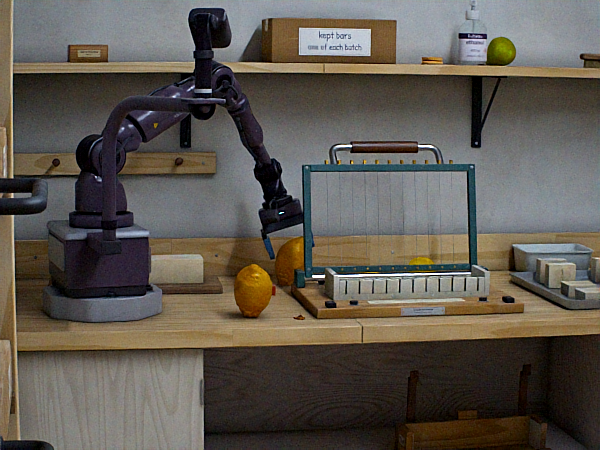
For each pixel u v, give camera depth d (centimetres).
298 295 284.0
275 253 315.2
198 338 253.1
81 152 263.2
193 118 310.7
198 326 256.0
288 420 321.2
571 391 316.0
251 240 313.8
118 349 250.8
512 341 328.9
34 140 304.8
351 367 322.3
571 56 325.2
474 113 322.0
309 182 289.2
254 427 319.9
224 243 312.8
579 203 330.4
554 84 325.3
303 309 274.2
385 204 321.5
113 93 306.7
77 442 254.5
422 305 267.9
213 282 295.7
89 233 255.0
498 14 320.6
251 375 318.2
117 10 304.4
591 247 329.4
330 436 316.4
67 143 306.2
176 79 308.9
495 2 320.0
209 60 219.9
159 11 306.1
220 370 316.7
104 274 258.2
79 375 252.9
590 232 329.1
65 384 252.7
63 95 304.7
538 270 305.7
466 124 322.6
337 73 293.2
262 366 318.4
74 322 257.6
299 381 320.4
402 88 318.6
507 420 302.9
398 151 297.6
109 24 304.5
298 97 314.5
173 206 312.5
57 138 305.7
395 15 316.1
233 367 317.1
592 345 303.2
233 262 313.7
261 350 317.8
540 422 298.3
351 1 313.8
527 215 328.3
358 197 320.1
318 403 322.0
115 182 244.9
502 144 324.8
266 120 313.8
